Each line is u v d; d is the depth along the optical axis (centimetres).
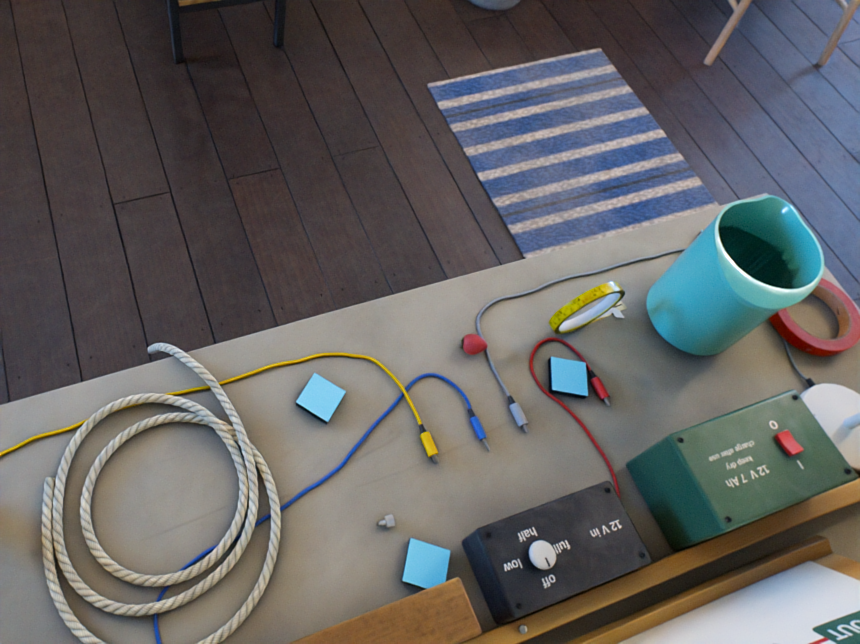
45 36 212.0
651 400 83.8
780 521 74.6
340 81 213.1
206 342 164.8
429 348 84.8
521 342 86.3
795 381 86.8
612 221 193.1
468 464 77.9
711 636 65.5
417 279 178.7
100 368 159.4
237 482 74.8
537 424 81.0
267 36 220.4
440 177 196.8
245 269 175.9
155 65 209.7
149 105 201.4
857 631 62.6
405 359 83.8
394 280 178.0
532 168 200.6
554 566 67.2
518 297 89.6
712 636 65.4
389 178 195.1
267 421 78.5
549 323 84.6
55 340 162.1
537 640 69.5
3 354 160.2
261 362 82.0
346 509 74.3
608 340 87.5
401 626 59.2
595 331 88.0
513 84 217.7
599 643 67.5
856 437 81.9
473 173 198.5
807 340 87.5
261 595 69.0
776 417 72.8
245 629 67.8
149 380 79.8
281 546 71.9
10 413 76.6
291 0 230.1
